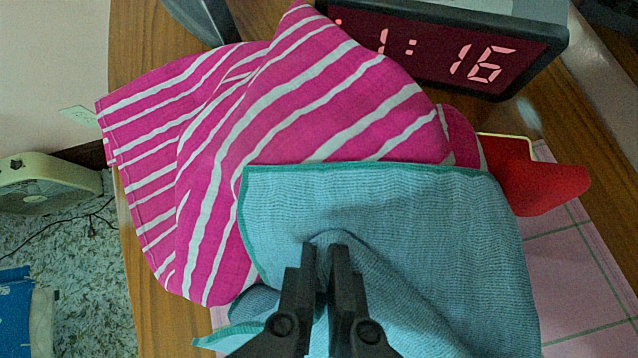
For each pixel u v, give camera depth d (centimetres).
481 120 28.3
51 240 113.1
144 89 31.0
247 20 34.7
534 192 18.9
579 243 24.0
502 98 27.5
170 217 27.2
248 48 27.6
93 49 69.1
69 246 112.1
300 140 15.0
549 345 22.0
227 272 20.1
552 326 22.3
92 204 116.5
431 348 13.6
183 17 31.6
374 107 15.5
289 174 14.3
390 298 13.6
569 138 27.0
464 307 14.8
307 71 16.6
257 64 26.3
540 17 21.1
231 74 26.9
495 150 24.5
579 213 24.7
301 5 21.7
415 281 14.5
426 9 21.4
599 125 27.2
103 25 64.2
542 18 21.1
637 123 26.7
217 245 20.1
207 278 20.2
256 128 15.8
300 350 9.9
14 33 60.5
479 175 15.6
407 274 14.4
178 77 31.6
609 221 24.5
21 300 74.8
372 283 13.6
